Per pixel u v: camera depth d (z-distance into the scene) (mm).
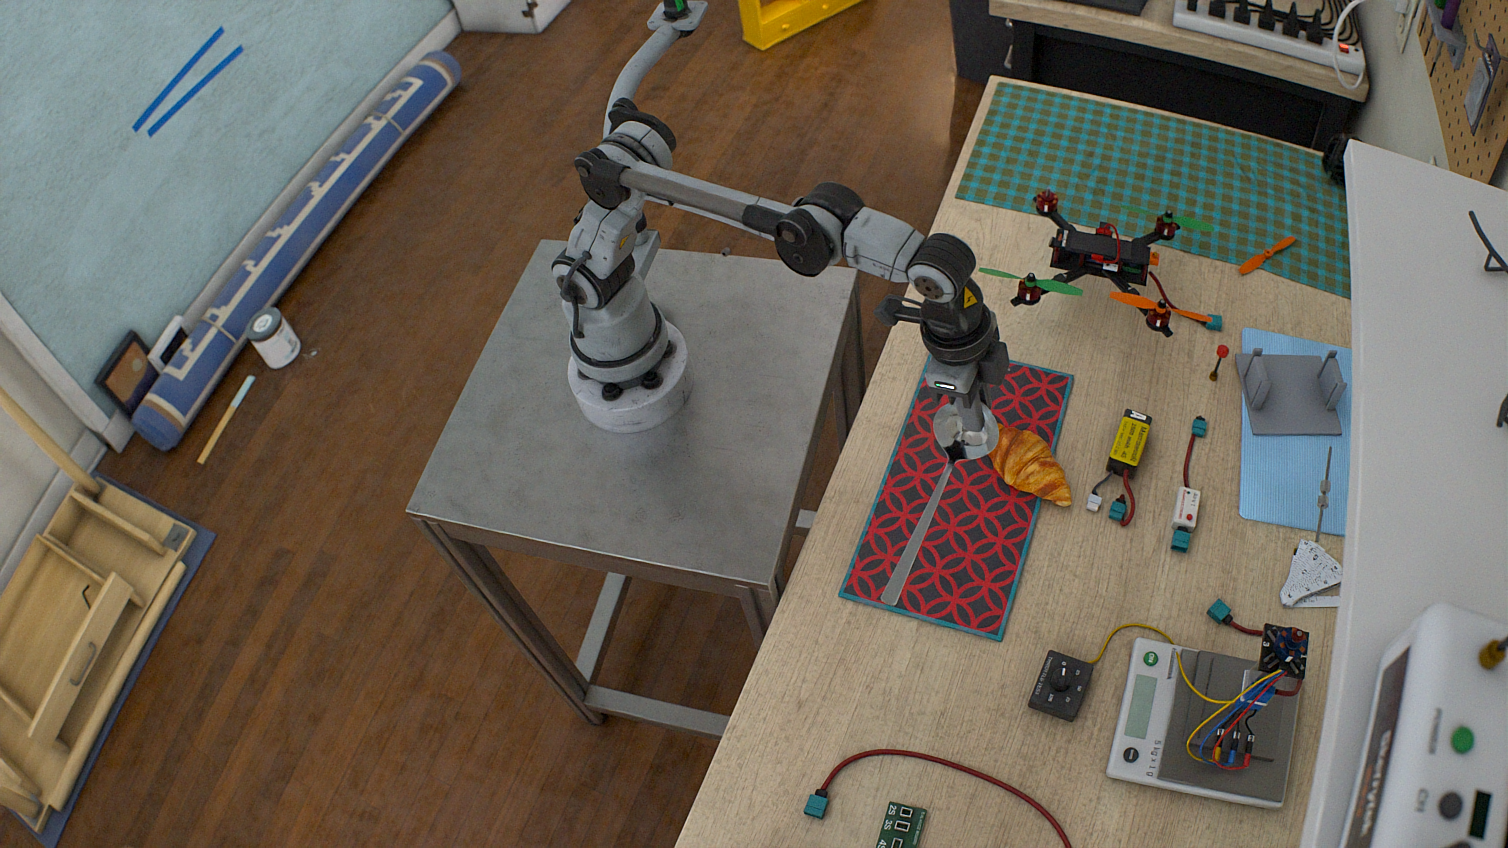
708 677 1803
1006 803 891
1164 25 1496
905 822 881
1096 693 940
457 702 1823
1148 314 1108
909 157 2534
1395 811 299
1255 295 1198
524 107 2882
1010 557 1033
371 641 1917
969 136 1423
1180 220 1172
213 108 2331
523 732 1777
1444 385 468
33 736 1654
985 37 2533
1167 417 1110
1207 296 1205
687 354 1154
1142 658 933
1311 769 854
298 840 1678
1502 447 440
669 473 1117
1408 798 298
